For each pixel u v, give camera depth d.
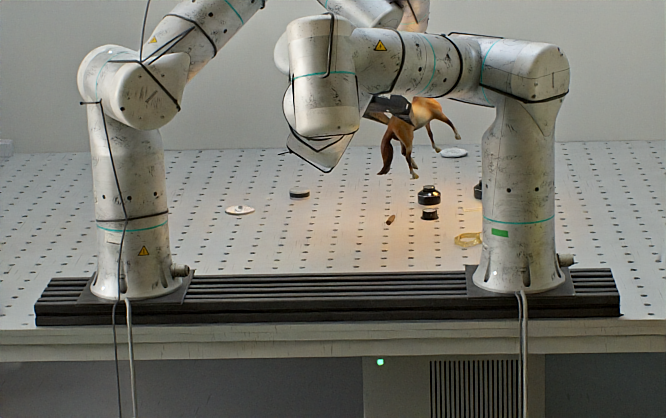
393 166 4.027
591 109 4.183
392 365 3.666
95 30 4.181
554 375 4.107
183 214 3.685
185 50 2.887
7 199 3.849
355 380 4.116
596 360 4.194
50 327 3.009
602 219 3.548
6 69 4.215
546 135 2.923
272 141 4.237
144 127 2.873
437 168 3.996
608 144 4.169
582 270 3.094
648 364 4.157
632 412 3.873
